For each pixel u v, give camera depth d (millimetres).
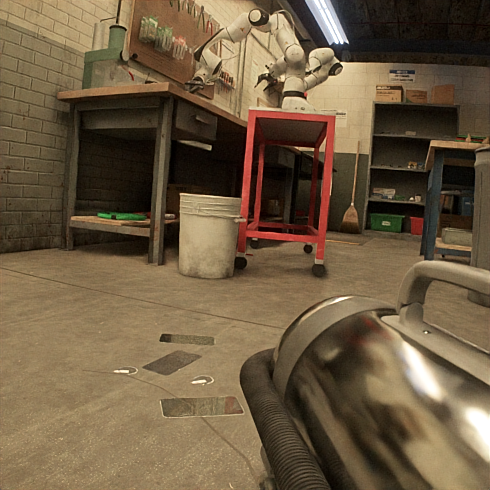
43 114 2211
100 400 703
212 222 1887
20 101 2050
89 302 1331
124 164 2943
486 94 5456
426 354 311
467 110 5579
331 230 6457
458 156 2417
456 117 5640
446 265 326
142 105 2121
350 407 310
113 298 1414
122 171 2932
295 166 4388
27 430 573
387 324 388
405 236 5651
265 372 480
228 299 1551
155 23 2847
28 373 766
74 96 2192
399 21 8800
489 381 252
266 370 494
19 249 2177
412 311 380
